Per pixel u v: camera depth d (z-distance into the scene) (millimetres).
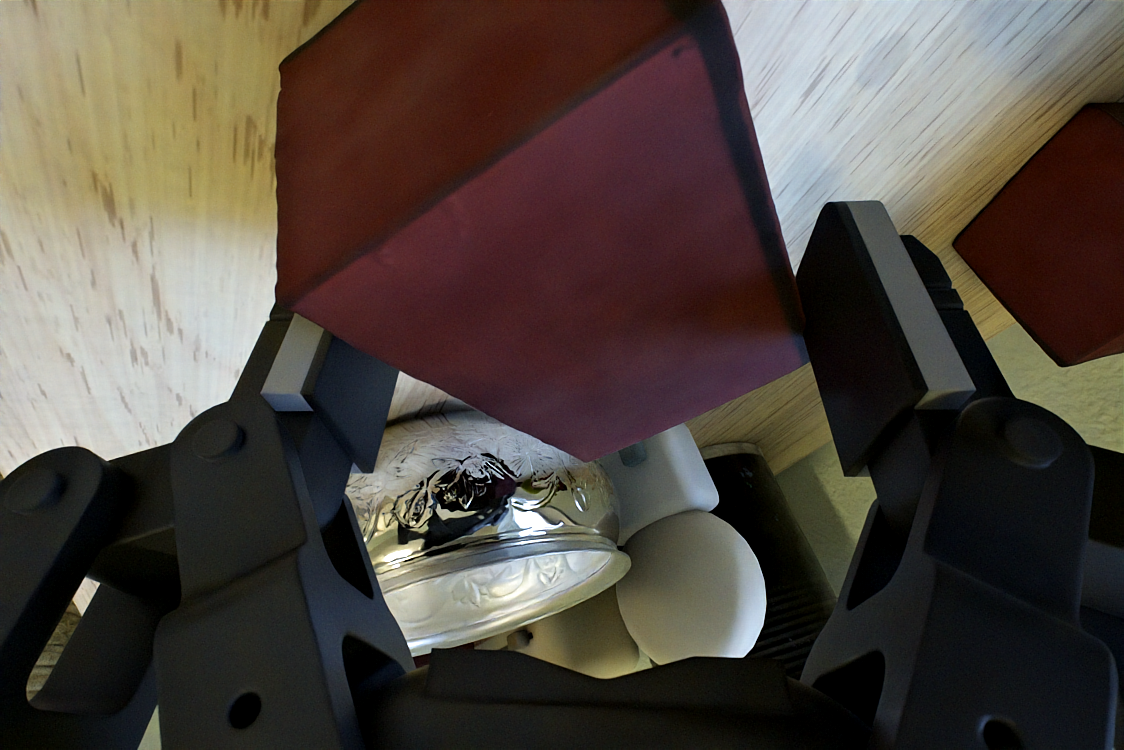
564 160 52
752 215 66
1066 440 56
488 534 144
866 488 333
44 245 98
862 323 73
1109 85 140
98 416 139
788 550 259
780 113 119
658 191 59
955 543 50
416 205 53
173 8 76
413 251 56
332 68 74
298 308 59
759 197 64
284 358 70
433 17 66
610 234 62
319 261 57
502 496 147
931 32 112
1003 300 168
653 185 58
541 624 309
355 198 58
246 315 125
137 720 66
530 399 88
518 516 148
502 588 241
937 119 134
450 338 69
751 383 104
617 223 61
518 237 58
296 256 60
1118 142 138
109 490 61
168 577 70
